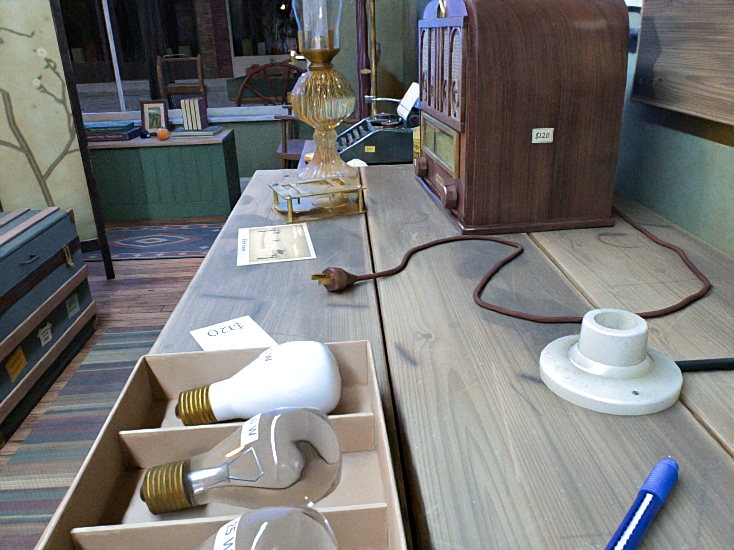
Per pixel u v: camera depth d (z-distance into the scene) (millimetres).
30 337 1938
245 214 869
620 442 372
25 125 2567
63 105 2623
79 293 2308
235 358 417
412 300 578
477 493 336
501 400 419
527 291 588
